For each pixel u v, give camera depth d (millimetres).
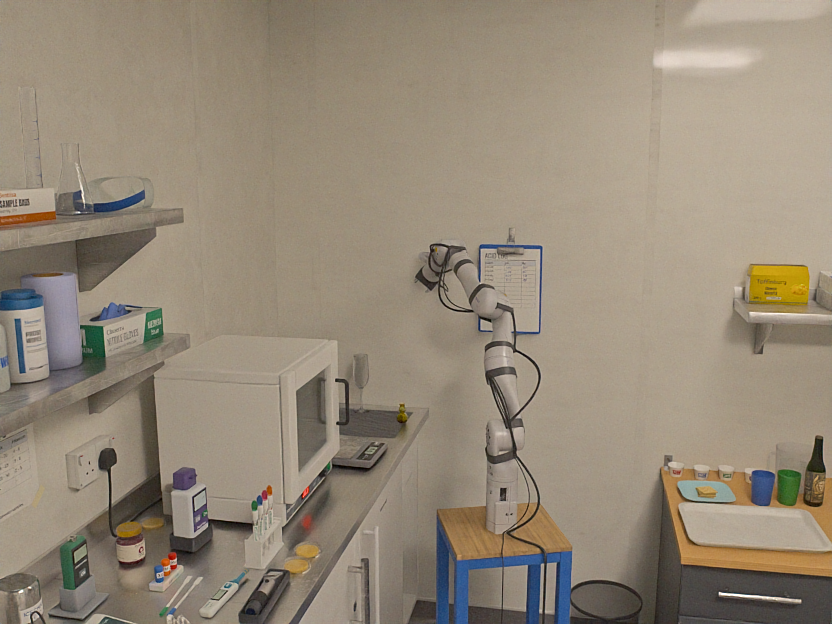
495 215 2890
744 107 2650
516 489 2336
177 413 2047
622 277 2835
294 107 2975
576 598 3090
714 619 2310
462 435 3068
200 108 2448
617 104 2734
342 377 3129
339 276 3057
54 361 1587
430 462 3116
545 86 2773
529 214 2864
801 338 2743
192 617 1654
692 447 2890
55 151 1783
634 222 2792
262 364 2060
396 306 3031
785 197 2673
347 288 3059
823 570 2177
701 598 2306
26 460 1723
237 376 1992
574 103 2763
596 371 2915
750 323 2770
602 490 2990
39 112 1724
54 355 1585
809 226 2673
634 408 2910
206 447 2047
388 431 2803
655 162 2740
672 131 2712
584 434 2966
